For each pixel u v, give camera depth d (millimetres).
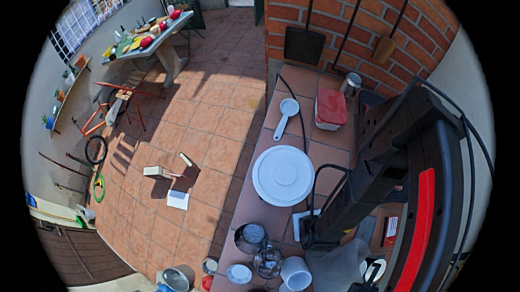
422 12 116
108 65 1287
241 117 1524
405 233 67
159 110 1609
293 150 259
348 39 412
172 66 1609
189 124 1523
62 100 617
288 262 348
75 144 1047
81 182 1181
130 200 1262
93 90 1185
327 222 232
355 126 520
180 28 1541
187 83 1719
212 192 1297
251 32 2049
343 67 540
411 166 83
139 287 727
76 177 1080
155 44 1000
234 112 1546
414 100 70
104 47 1054
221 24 2211
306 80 593
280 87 582
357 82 490
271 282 359
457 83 141
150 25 1108
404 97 82
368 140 137
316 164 480
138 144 1475
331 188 452
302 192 237
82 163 1150
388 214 402
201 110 1572
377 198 160
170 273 924
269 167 252
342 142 501
